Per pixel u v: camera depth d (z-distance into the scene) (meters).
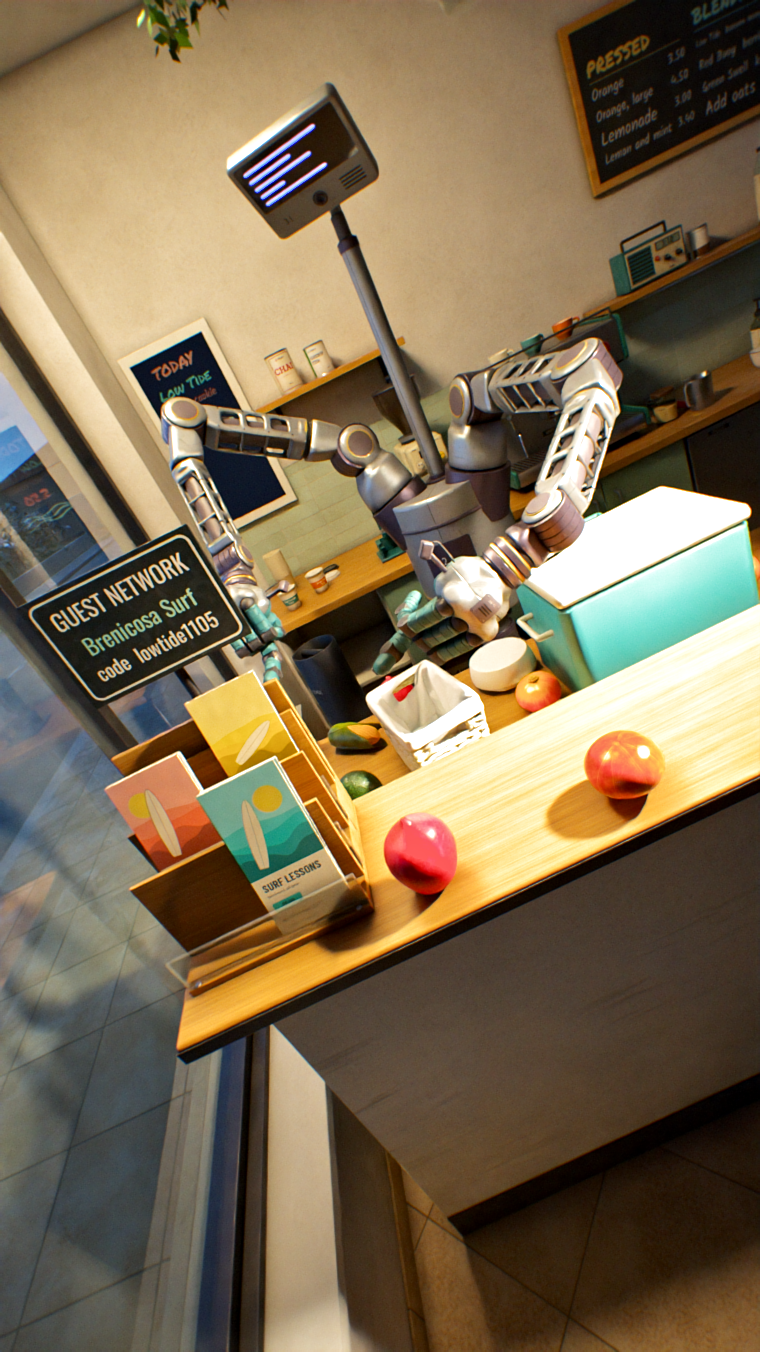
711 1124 1.256
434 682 1.193
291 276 2.379
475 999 0.976
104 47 2.026
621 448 2.385
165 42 1.120
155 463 2.363
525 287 2.539
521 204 2.416
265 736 0.792
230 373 2.448
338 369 2.331
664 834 0.671
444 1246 1.272
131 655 0.826
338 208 1.495
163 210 2.227
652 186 2.470
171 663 0.840
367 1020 0.951
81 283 2.272
